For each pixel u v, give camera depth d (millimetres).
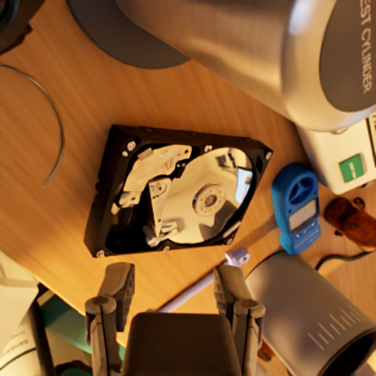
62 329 806
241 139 371
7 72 248
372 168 419
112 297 171
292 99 153
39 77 259
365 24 144
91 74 275
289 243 494
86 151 305
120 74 285
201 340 89
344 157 397
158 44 277
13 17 160
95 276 383
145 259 405
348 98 162
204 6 167
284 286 487
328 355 433
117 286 176
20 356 1060
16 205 301
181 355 84
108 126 303
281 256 517
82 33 258
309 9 132
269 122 387
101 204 318
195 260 448
